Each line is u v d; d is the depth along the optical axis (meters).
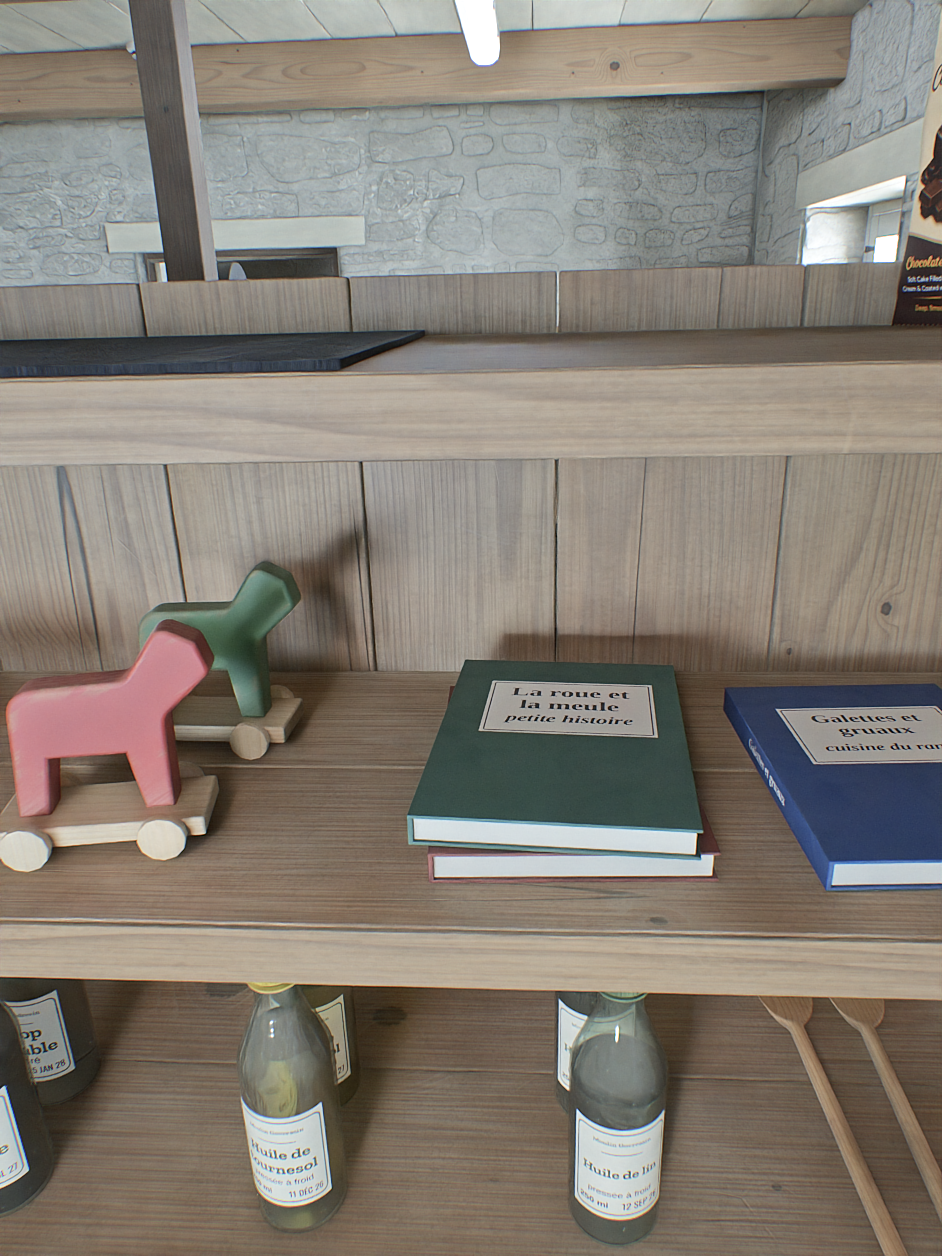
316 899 0.454
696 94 4.423
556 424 0.339
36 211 4.796
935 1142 0.604
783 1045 0.685
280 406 0.343
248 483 0.681
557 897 0.450
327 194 4.679
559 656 0.716
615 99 4.452
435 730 0.626
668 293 0.615
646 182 4.576
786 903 0.442
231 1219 0.565
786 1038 0.691
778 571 0.681
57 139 4.667
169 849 0.486
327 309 0.632
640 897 0.449
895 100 2.832
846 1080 0.654
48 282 4.934
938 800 0.492
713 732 0.613
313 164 4.631
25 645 0.742
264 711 0.606
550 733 0.539
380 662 0.727
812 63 3.254
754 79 3.283
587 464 0.660
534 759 0.510
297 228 4.744
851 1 3.051
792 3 3.058
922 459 0.644
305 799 0.544
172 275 2.210
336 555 0.697
